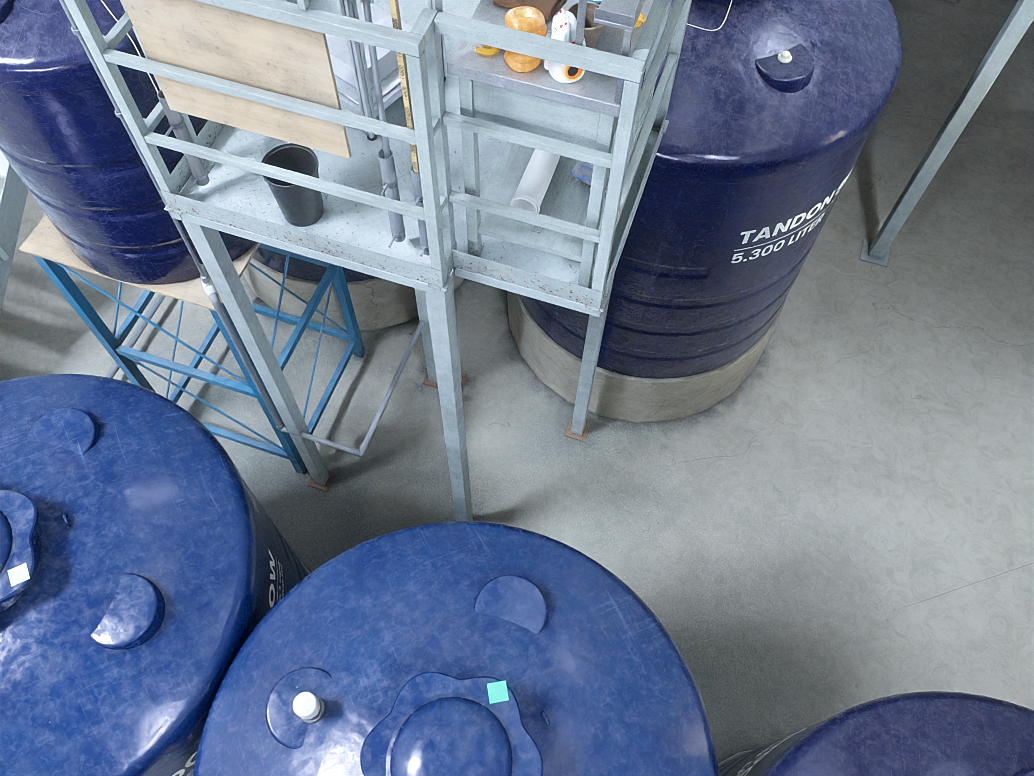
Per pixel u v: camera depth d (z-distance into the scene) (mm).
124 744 3017
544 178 3003
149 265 3838
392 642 3052
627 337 5034
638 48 2165
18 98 2993
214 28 2406
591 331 4700
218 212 3140
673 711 3078
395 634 3072
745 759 3959
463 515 5219
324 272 5608
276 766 2895
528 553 3353
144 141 2916
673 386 5462
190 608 3209
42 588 3084
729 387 5843
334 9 3770
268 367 4275
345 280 5367
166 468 3447
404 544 3376
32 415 3519
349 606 3186
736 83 3731
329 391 5726
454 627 3078
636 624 3238
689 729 3069
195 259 3691
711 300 4672
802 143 3741
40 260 4142
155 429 3562
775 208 4052
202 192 3271
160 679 3097
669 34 2682
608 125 2395
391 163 2758
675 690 3128
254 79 2532
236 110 2682
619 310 4829
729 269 4421
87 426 3449
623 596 3307
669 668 3171
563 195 3073
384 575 3264
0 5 2855
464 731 2708
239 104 2652
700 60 3751
